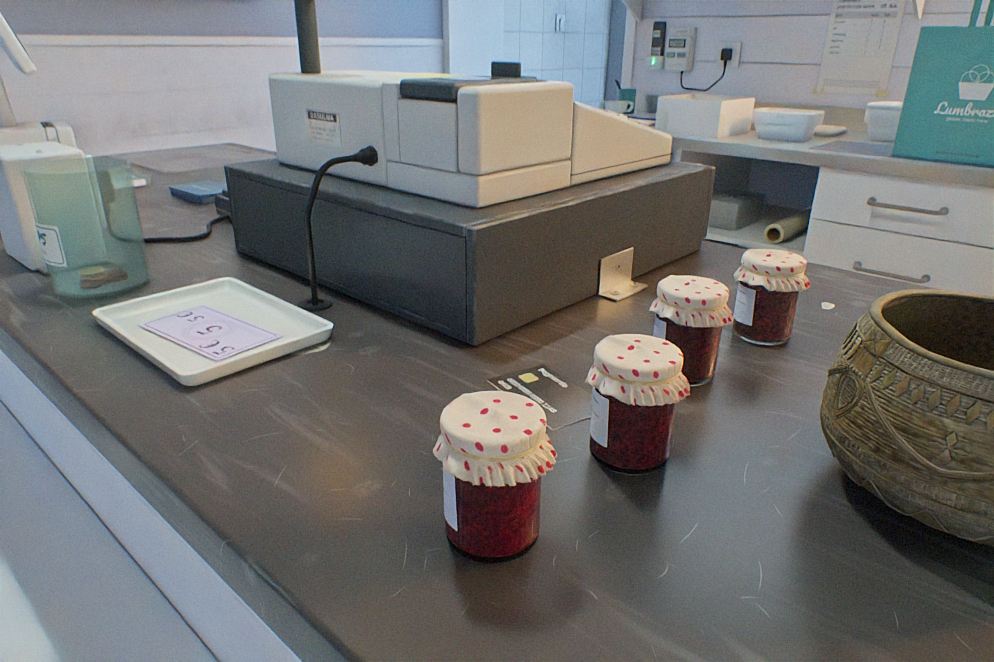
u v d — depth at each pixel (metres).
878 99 2.160
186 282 0.726
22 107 2.161
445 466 0.320
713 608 0.316
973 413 0.313
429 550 0.350
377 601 0.318
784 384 0.523
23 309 0.650
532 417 0.330
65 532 0.653
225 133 2.664
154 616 0.560
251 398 0.495
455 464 0.315
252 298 0.668
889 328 0.355
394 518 0.373
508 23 3.632
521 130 0.604
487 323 0.580
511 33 3.669
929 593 0.326
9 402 0.851
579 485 0.402
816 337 0.607
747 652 0.293
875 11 2.095
